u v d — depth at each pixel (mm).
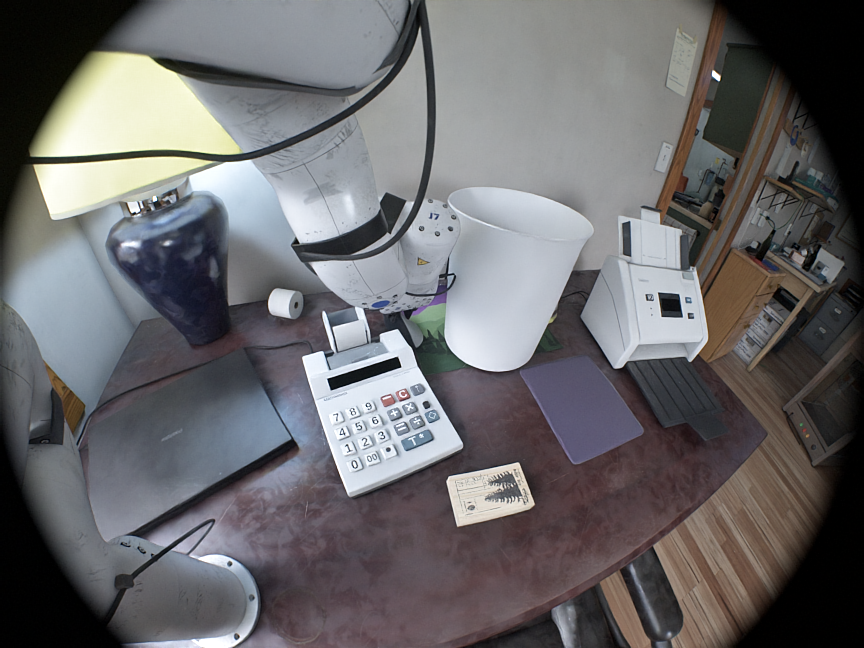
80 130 183
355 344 547
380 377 510
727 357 1824
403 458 420
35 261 342
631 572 381
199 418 424
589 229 446
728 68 967
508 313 480
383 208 323
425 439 440
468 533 360
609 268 618
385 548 338
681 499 379
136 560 128
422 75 561
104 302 588
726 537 843
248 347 583
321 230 218
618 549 331
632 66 608
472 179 776
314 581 293
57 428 120
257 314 673
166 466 349
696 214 1566
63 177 201
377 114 601
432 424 464
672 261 634
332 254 231
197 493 331
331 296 746
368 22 75
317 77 83
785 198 1250
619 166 848
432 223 332
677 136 801
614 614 704
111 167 231
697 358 663
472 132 685
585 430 491
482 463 444
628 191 927
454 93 607
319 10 58
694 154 3968
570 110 688
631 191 930
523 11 484
